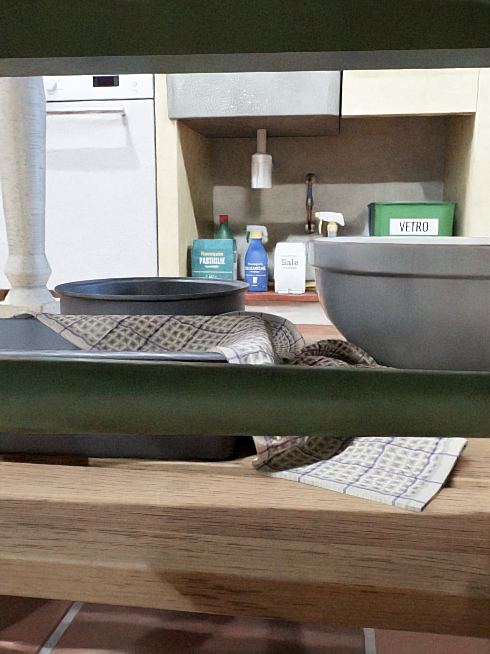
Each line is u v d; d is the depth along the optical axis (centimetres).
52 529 30.5
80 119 210.4
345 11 15.1
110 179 212.1
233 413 16.9
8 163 84.0
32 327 49.0
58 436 39.0
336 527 30.6
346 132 256.1
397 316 52.0
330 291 57.3
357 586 25.9
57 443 39.1
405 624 25.9
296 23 15.2
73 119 210.7
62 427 17.5
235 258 222.8
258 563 27.4
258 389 16.9
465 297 49.5
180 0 15.3
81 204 214.9
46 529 30.5
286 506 32.9
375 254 51.2
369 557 27.9
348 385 16.8
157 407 17.0
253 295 213.5
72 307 64.1
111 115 208.7
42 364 17.7
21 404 17.2
